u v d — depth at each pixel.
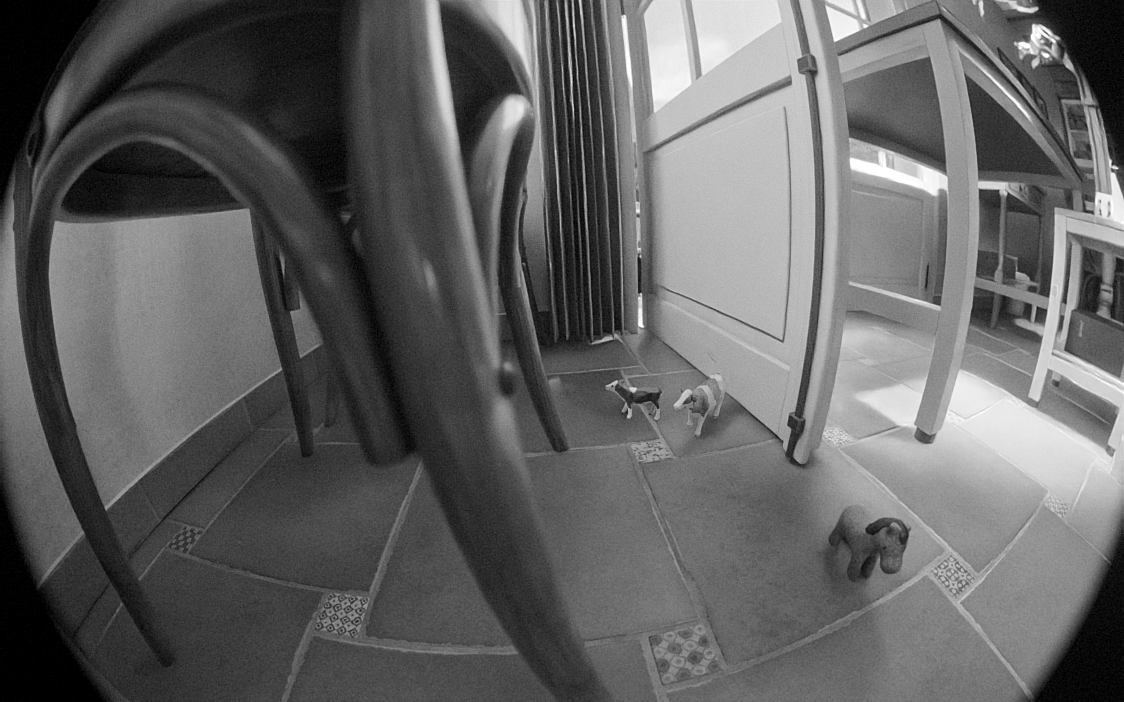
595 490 0.460
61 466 0.078
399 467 0.515
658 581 0.314
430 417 0.094
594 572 0.333
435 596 0.301
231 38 0.088
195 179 0.249
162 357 0.370
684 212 0.788
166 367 0.378
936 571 0.220
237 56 0.106
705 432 0.571
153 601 0.179
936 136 0.681
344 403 0.095
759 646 0.224
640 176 1.018
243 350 0.595
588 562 0.346
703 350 0.766
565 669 0.131
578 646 0.138
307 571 0.306
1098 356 0.211
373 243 0.084
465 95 0.267
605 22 0.721
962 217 0.318
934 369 0.410
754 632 0.239
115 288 0.264
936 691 0.106
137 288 0.311
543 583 0.118
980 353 0.738
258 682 0.160
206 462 0.442
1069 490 0.176
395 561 0.341
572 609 0.291
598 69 0.783
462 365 0.094
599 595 0.305
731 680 0.200
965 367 0.664
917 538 0.273
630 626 0.268
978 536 0.228
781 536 0.341
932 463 0.380
